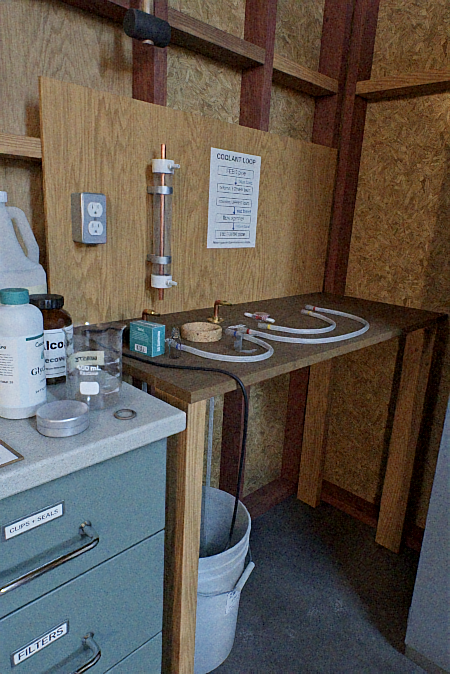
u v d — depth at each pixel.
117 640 0.706
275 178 1.434
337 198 1.685
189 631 0.863
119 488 0.644
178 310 1.270
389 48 1.570
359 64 1.565
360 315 1.360
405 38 1.531
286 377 1.896
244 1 1.333
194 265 1.276
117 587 0.682
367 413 1.828
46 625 0.606
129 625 0.717
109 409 0.665
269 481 1.974
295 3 1.477
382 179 1.651
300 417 1.901
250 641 1.283
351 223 1.746
